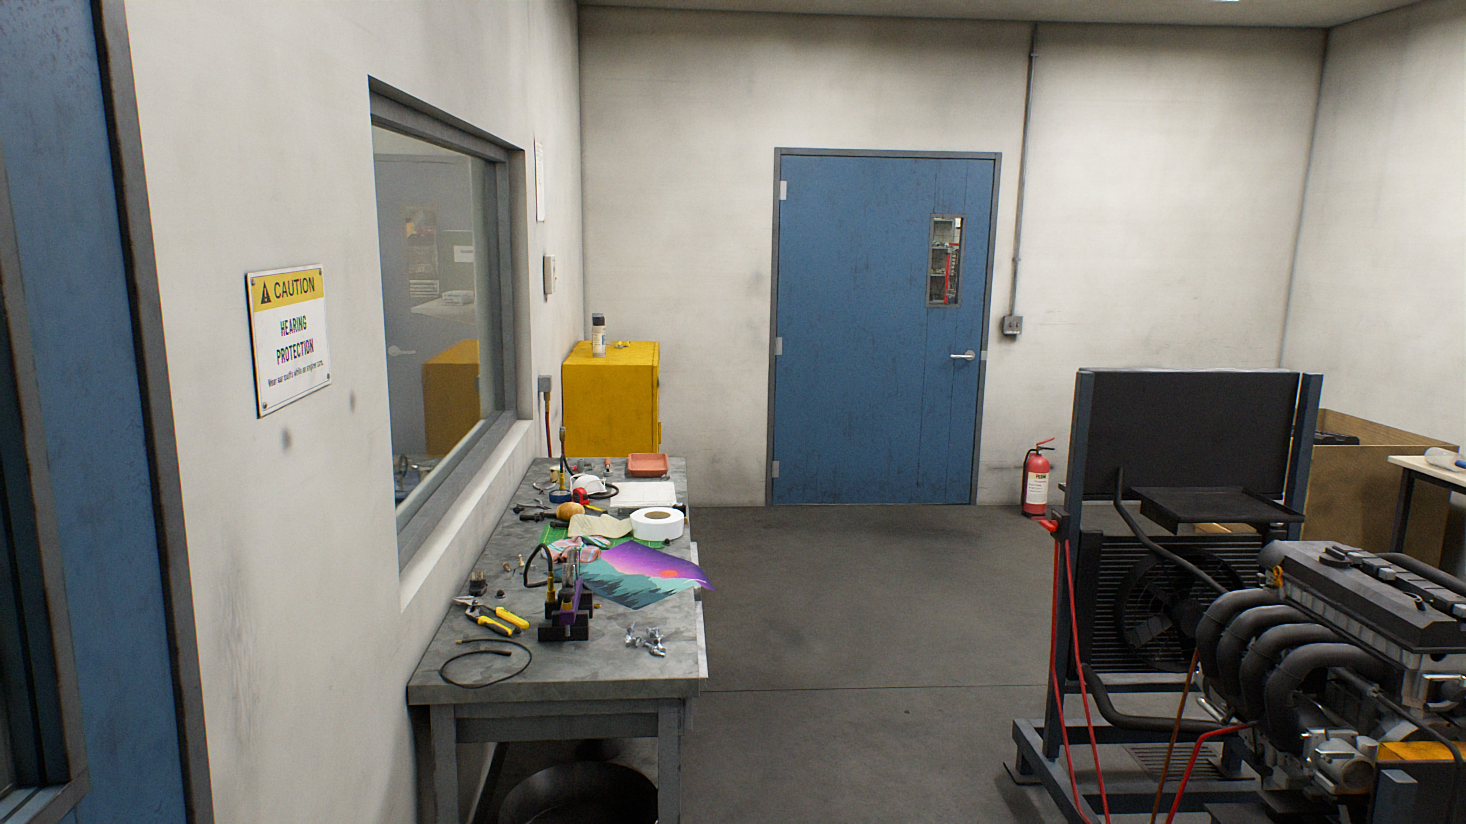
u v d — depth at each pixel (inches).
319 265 54.31
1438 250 192.23
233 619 44.21
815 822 113.12
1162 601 110.71
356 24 61.46
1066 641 113.02
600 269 221.92
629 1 205.34
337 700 58.04
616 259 221.74
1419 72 197.57
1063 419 238.98
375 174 213.58
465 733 77.35
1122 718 105.26
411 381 223.79
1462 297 186.52
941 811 115.77
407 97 75.85
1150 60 222.28
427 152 213.49
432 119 90.22
